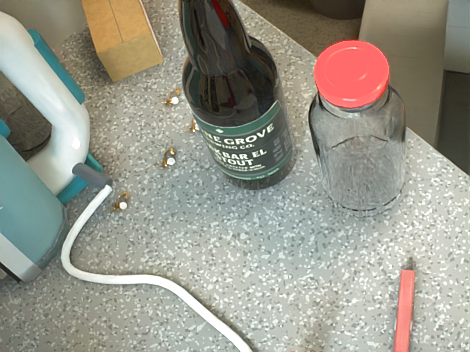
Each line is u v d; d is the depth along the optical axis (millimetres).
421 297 543
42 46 528
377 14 1318
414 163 595
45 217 589
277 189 607
